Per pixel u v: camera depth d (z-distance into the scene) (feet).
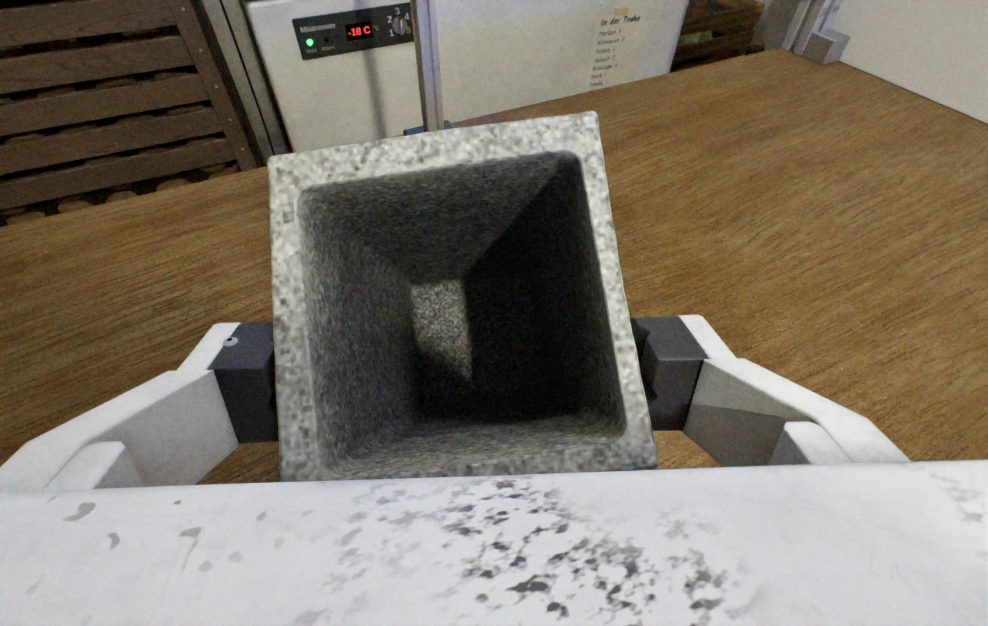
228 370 0.271
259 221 1.619
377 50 3.269
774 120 2.082
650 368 0.296
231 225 1.605
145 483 0.248
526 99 4.031
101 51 3.385
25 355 1.254
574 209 0.323
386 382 0.438
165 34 4.050
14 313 1.349
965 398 1.177
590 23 3.798
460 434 0.371
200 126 3.969
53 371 1.222
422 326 0.619
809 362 1.245
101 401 1.165
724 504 0.164
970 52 2.034
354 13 3.045
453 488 0.171
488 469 0.266
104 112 3.632
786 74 2.386
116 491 0.170
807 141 1.967
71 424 0.227
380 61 3.327
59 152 3.687
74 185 3.881
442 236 0.429
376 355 0.418
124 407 0.238
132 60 3.490
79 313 1.349
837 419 0.235
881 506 0.164
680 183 1.769
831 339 1.294
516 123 0.295
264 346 0.290
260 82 5.112
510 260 0.556
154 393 0.249
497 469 0.266
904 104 2.176
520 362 0.612
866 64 2.386
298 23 2.955
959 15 2.029
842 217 1.640
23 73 3.296
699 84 2.311
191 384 0.258
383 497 0.167
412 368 0.562
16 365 1.234
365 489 0.170
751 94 2.243
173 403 0.252
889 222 1.623
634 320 0.323
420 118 3.746
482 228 0.422
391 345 0.477
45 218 1.627
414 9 1.572
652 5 3.921
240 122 4.090
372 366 0.401
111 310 1.357
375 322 0.430
